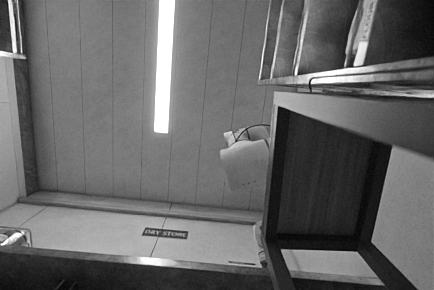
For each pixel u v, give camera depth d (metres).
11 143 2.140
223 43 2.199
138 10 2.130
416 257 0.836
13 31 1.486
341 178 0.651
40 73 2.260
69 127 2.386
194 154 2.458
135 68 2.251
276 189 0.622
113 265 0.884
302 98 0.400
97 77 2.270
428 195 0.815
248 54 2.223
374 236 1.053
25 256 0.874
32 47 2.204
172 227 2.155
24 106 2.247
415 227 0.852
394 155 0.986
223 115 2.360
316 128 0.617
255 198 2.580
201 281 0.903
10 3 1.446
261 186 2.546
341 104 0.272
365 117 0.227
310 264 1.640
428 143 0.158
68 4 2.118
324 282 0.905
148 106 2.337
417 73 0.310
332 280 0.906
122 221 2.162
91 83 2.283
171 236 2.022
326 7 0.755
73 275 0.895
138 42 2.195
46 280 0.900
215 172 2.506
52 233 1.905
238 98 2.320
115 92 2.304
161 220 2.243
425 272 0.797
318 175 0.649
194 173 2.508
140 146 2.436
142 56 2.225
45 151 2.447
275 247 0.623
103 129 2.392
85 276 0.896
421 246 0.821
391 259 0.945
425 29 0.421
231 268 0.911
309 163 0.641
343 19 0.764
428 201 0.813
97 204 2.322
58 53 2.217
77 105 2.334
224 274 0.895
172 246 1.907
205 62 2.239
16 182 2.240
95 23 2.156
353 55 0.605
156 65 2.244
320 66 0.798
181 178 2.522
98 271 0.891
